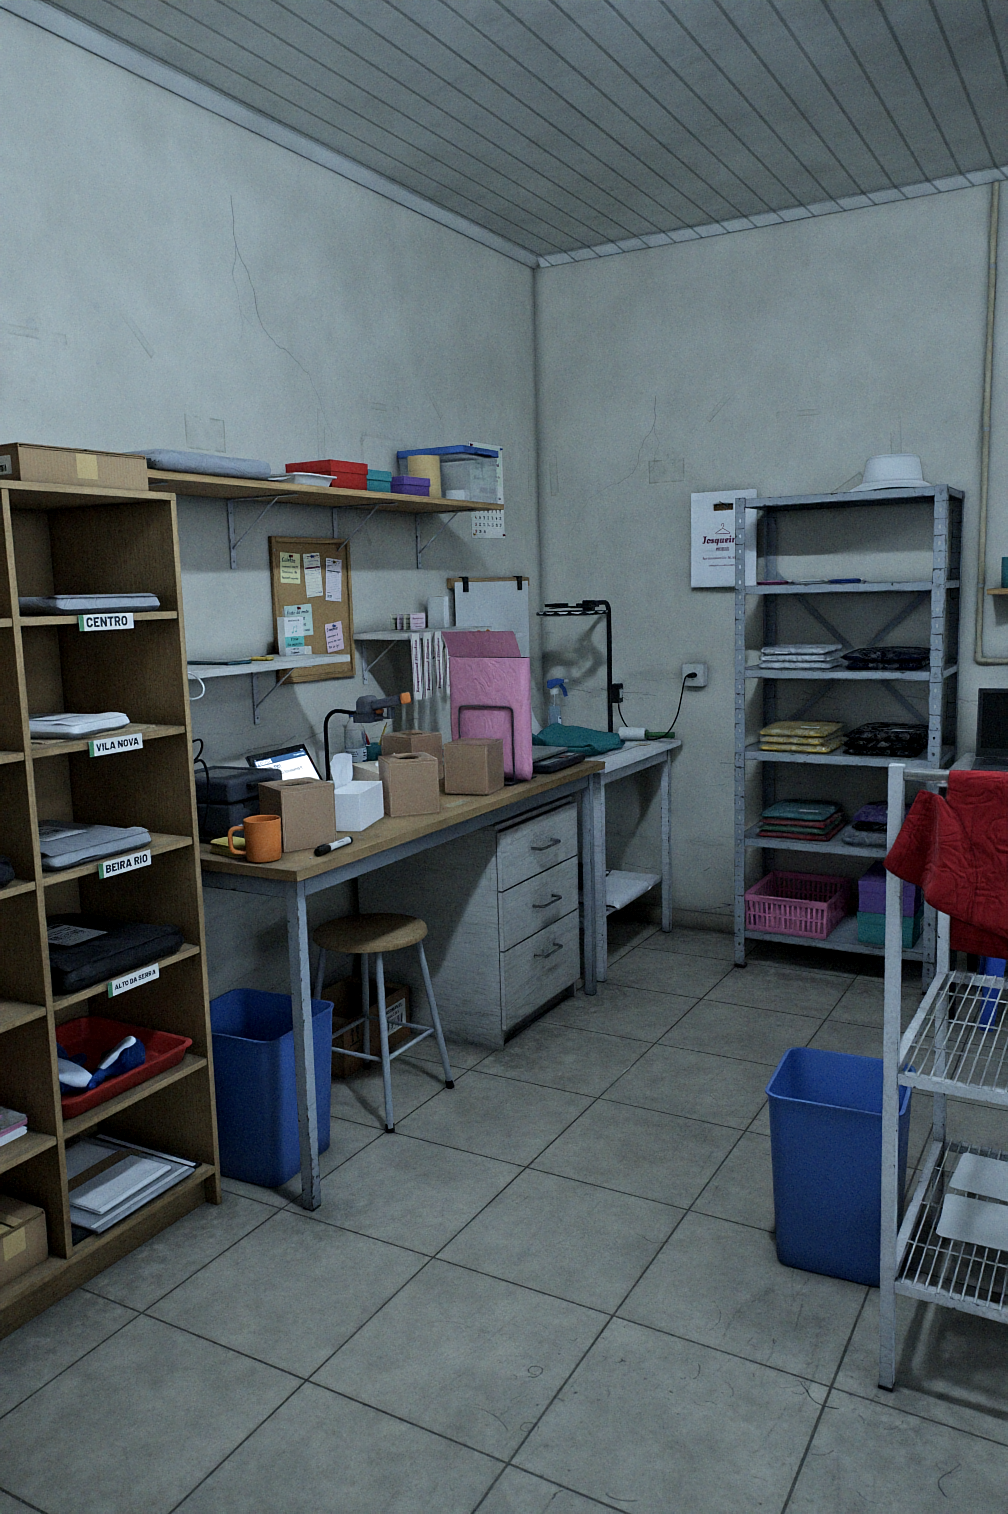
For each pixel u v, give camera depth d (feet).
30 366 8.090
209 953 9.908
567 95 9.625
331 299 10.957
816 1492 5.581
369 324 11.497
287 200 10.355
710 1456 5.819
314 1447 5.952
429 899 11.053
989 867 5.596
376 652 11.848
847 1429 5.980
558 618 14.912
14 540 7.967
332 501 10.451
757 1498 5.552
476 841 10.690
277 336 10.314
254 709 10.243
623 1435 5.973
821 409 12.908
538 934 11.318
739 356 13.285
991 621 12.329
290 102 9.619
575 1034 11.230
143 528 7.745
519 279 14.115
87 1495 5.694
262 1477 5.766
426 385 12.435
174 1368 6.585
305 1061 8.011
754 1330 6.768
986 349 11.952
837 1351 6.572
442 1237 7.807
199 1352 6.715
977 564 12.322
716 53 8.951
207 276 9.534
